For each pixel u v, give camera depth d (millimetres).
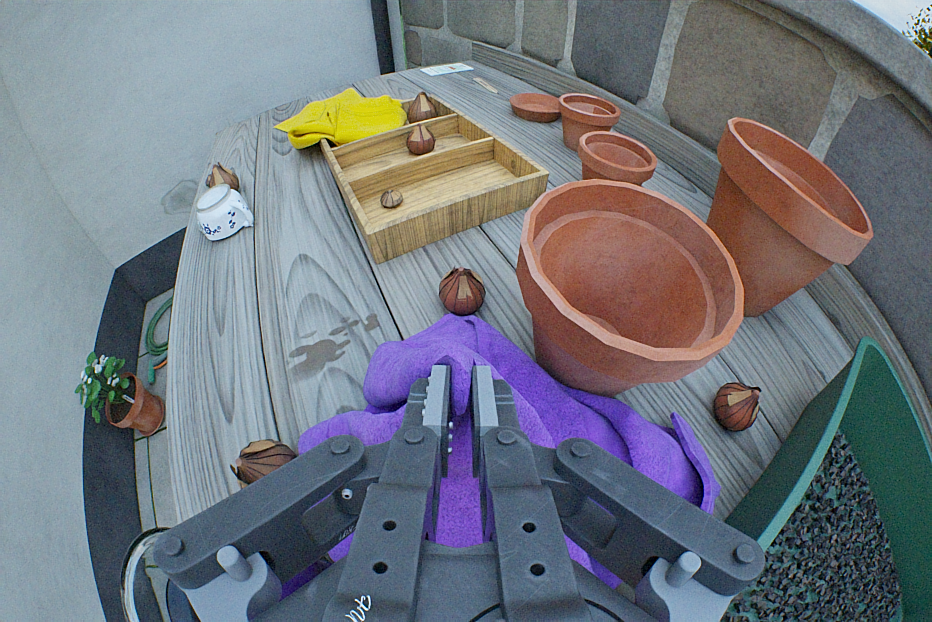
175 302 293
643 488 62
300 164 443
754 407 180
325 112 553
